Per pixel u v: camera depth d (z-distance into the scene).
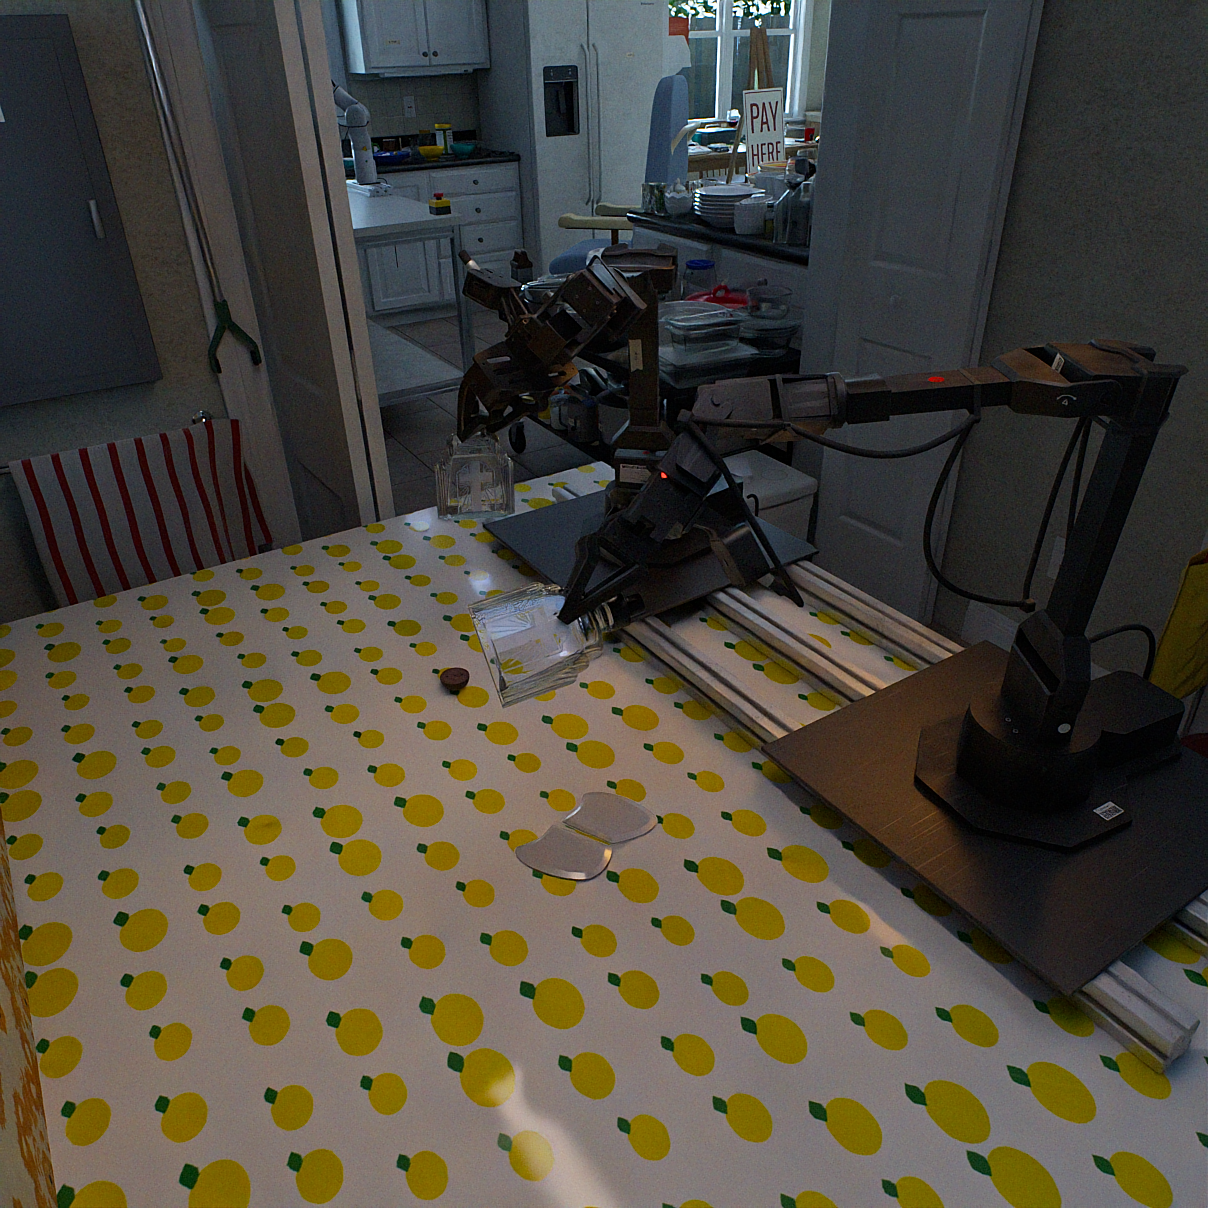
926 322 2.427
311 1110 0.757
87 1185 0.711
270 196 1.583
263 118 1.496
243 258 1.779
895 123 2.329
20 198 1.485
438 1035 0.811
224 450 1.849
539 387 0.985
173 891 0.956
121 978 0.868
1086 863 0.897
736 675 1.251
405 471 3.926
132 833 1.028
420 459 4.034
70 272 1.561
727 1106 0.751
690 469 0.762
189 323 1.781
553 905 0.928
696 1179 0.704
